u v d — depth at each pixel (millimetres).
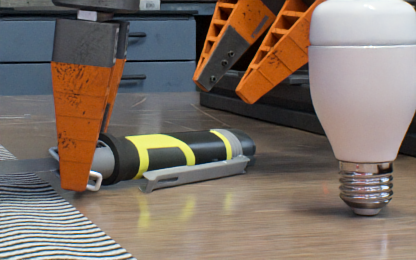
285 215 490
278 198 538
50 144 782
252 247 421
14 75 2057
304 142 791
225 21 649
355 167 483
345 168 487
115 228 460
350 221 475
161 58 2143
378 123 471
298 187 574
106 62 505
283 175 619
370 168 481
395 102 470
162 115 1026
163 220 479
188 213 496
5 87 2052
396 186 577
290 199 535
